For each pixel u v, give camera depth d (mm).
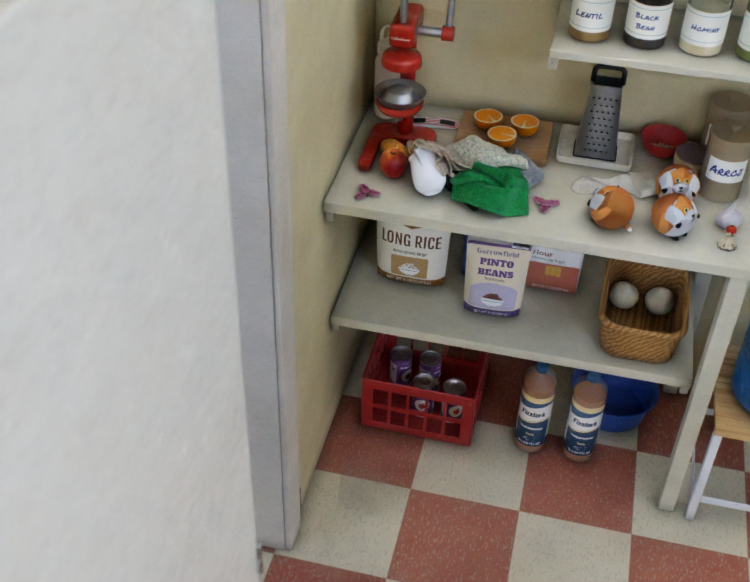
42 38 466
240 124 1973
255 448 2565
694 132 2760
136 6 555
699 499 2851
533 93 2802
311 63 2219
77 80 504
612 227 2444
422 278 2927
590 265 3040
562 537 2857
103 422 606
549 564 2790
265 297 2238
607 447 3106
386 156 2580
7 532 513
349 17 2487
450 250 3081
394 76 2741
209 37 668
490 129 2701
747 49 2341
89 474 600
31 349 505
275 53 1895
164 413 705
